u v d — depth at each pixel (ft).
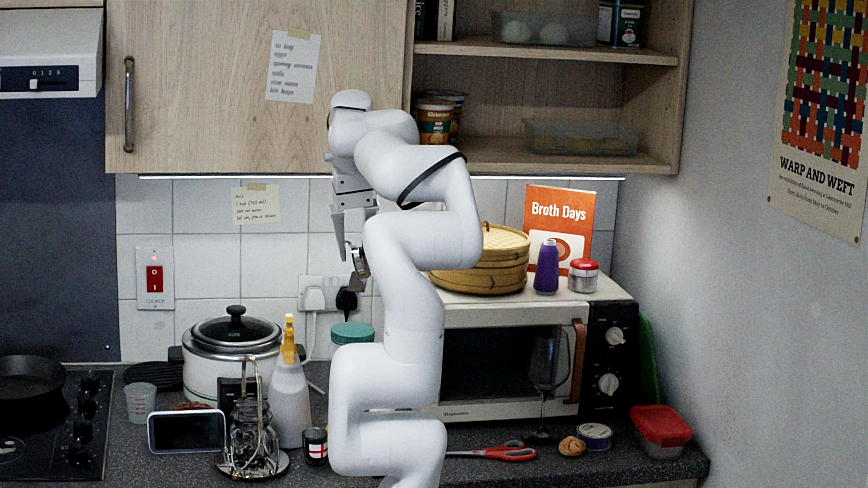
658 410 7.013
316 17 6.295
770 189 6.032
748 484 6.256
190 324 7.739
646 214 7.751
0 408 6.616
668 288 7.401
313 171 6.557
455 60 7.616
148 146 6.271
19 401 6.604
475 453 6.638
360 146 5.392
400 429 4.966
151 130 6.249
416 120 6.936
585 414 7.360
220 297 7.737
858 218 5.168
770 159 6.029
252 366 6.717
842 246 5.320
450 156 5.118
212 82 6.257
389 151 5.079
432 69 7.596
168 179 7.407
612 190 8.228
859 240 5.163
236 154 6.414
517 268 7.043
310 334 7.980
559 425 7.168
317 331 7.987
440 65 7.601
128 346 7.672
